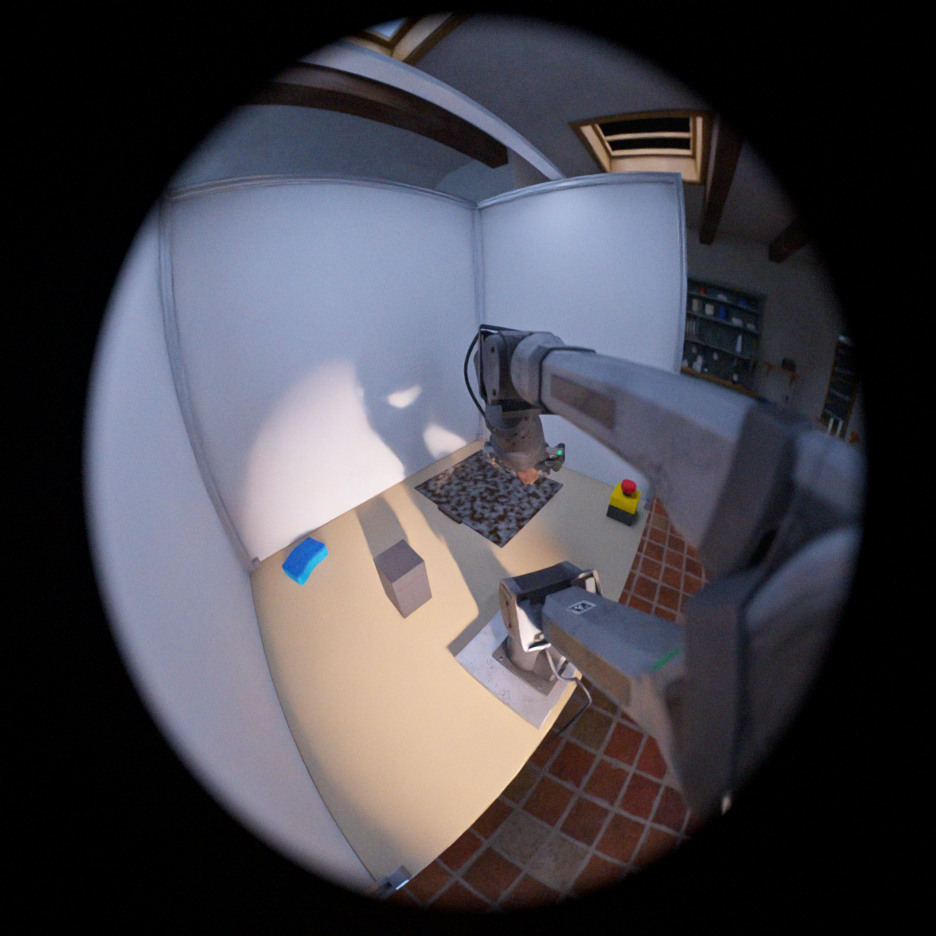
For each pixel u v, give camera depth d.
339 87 0.493
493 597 0.434
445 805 0.162
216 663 0.142
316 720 0.229
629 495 0.552
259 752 0.114
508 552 0.522
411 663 0.330
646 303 0.462
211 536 0.286
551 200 0.499
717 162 0.640
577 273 0.550
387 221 0.483
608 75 0.485
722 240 1.792
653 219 0.361
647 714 0.071
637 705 0.079
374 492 0.698
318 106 0.554
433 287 0.651
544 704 0.261
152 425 0.155
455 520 0.603
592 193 0.424
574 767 0.616
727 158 0.547
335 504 0.611
